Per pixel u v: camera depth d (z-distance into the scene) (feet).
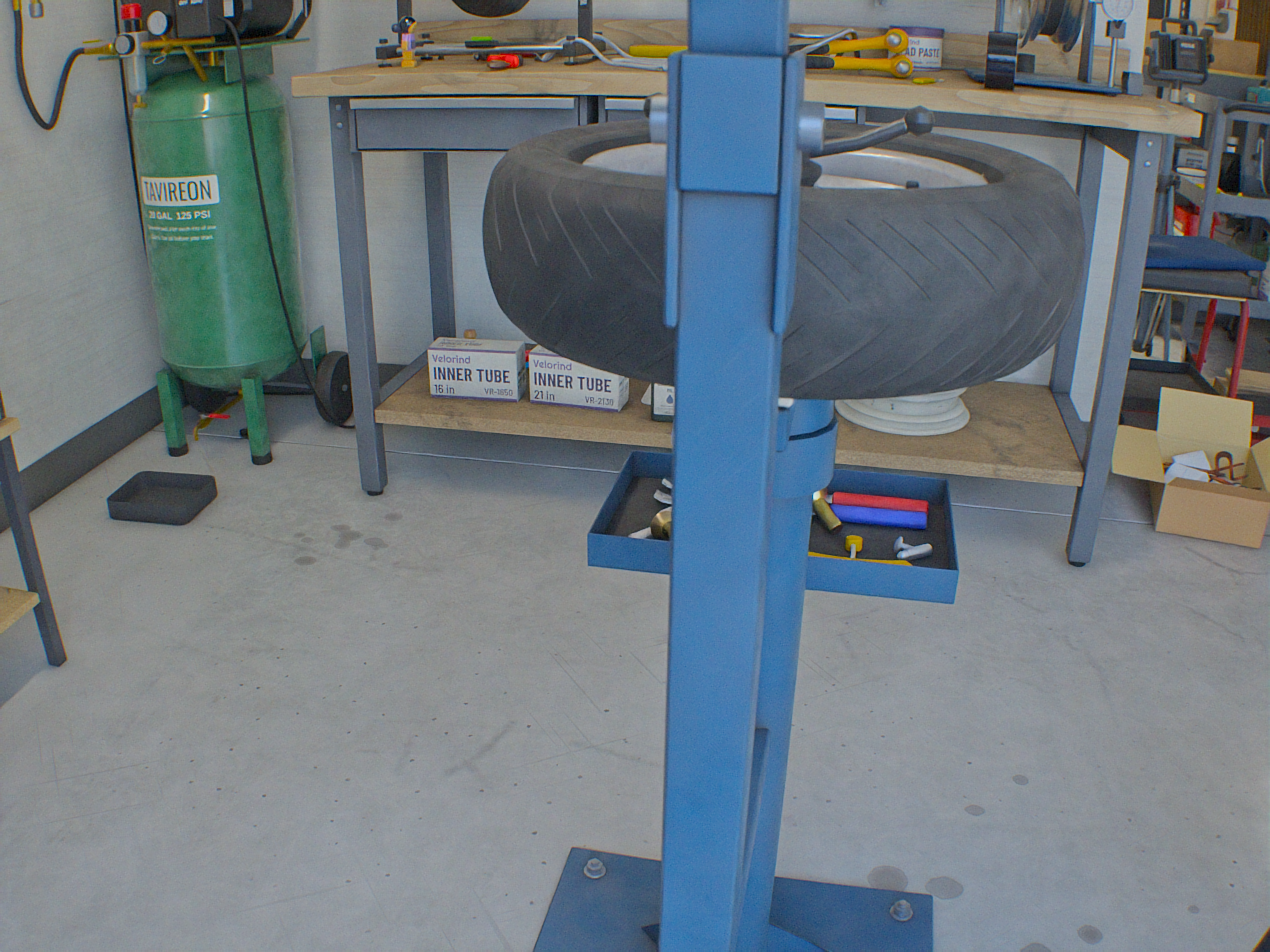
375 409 7.280
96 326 7.850
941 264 1.860
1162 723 5.182
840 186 2.745
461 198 8.398
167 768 4.872
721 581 1.691
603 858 4.402
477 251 8.559
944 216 1.860
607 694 5.496
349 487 7.695
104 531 7.047
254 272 7.546
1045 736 5.129
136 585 6.406
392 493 7.608
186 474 7.553
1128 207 5.685
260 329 7.729
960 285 1.882
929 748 5.076
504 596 6.360
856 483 3.761
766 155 1.373
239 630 5.980
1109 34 5.678
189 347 7.655
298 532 7.065
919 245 1.843
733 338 1.522
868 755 5.040
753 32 1.344
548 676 5.635
